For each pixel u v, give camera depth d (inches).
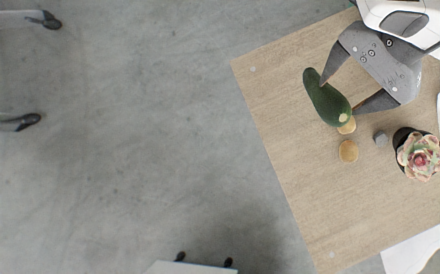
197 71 49.82
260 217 48.30
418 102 20.23
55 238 48.00
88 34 50.18
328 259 19.54
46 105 49.38
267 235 48.12
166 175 48.69
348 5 50.13
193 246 47.97
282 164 19.93
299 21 50.42
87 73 49.75
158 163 48.82
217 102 49.49
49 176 48.63
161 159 48.86
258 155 48.95
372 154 19.99
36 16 46.95
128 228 48.13
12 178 48.59
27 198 48.39
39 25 47.62
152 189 48.54
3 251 47.84
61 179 48.61
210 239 48.05
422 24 5.28
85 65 49.83
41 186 48.52
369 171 19.92
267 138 20.04
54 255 47.82
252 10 50.52
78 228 48.11
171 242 48.01
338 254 19.56
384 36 8.03
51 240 47.97
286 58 20.40
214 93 49.59
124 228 48.13
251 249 47.97
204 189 48.56
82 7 50.48
